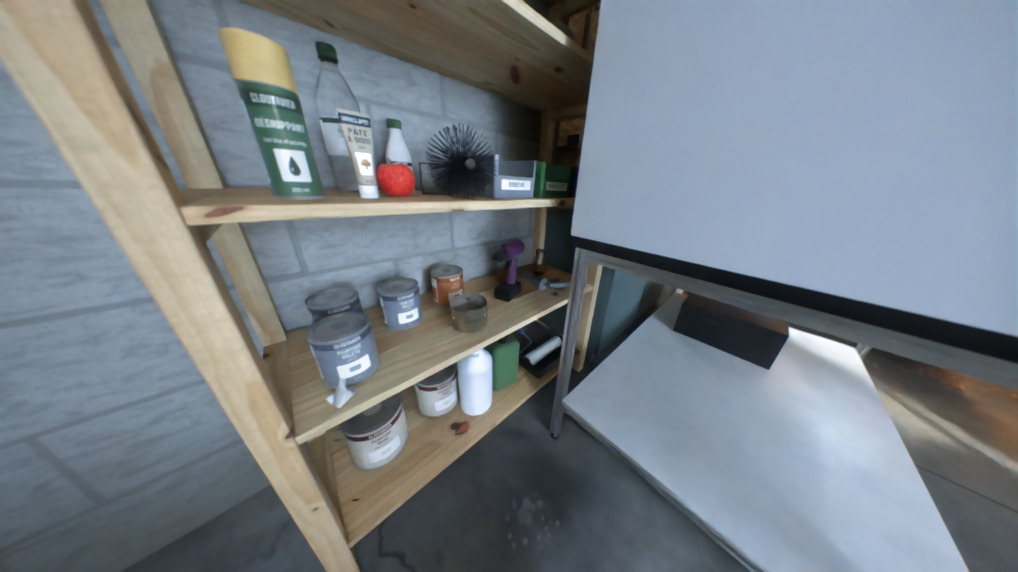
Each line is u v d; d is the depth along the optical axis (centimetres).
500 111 90.1
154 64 38.7
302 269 63.5
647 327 128.4
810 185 31.6
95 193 21.3
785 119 31.8
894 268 28.5
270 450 37.0
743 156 35.5
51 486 46.7
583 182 55.6
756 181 35.1
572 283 67.0
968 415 112.1
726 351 111.3
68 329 42.9
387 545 63.4
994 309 24.8
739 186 36.6
